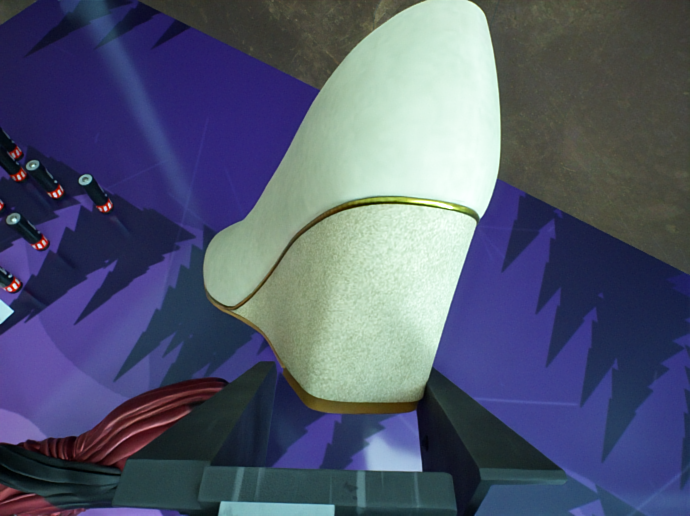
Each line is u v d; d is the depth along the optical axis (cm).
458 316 43.3
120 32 59.9
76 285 44.0
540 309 43.7
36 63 57.2
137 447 24.5
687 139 35.8
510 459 10.9
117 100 54.6
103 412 38.8
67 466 24.7
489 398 40.0
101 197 45.4
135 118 53.4
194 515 10.0
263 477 9.8
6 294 43.4
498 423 13.3
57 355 40.9
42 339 41.5
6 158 46.0
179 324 42.4
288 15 49.5
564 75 37.6
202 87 55.8
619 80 35.4
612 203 44.4
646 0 30.5
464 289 44.5
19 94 54.8
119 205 48.1
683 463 37.8
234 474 9.8
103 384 39.9
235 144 51.9
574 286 44.9
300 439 38.2
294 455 37.6
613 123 38.3
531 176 47.6
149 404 25.9
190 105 54.4
